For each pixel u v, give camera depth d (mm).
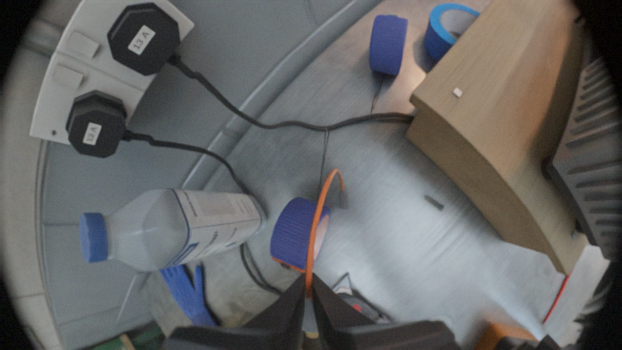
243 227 234
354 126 271
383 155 256
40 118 61
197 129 256
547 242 91
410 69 252
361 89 273
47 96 59
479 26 119
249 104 297
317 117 289
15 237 77
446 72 130
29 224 96
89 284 236
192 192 186
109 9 61
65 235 154
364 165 262
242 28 187
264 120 317
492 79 116
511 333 141
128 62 86
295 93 305
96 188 173
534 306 151
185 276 330
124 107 117
